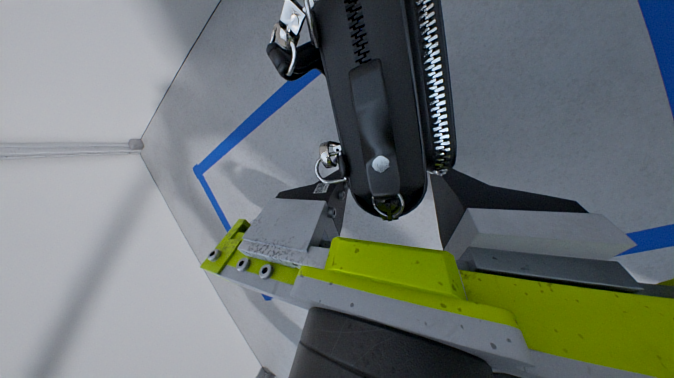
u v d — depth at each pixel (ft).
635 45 0.438
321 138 0.896
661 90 0.439
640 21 0.423
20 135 1.020
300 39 0.806
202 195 1.454
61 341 0.967
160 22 0.875
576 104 0.519
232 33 0.939
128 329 1.219
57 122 1.076
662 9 0.401
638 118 0.471
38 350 0.891
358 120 0.168
